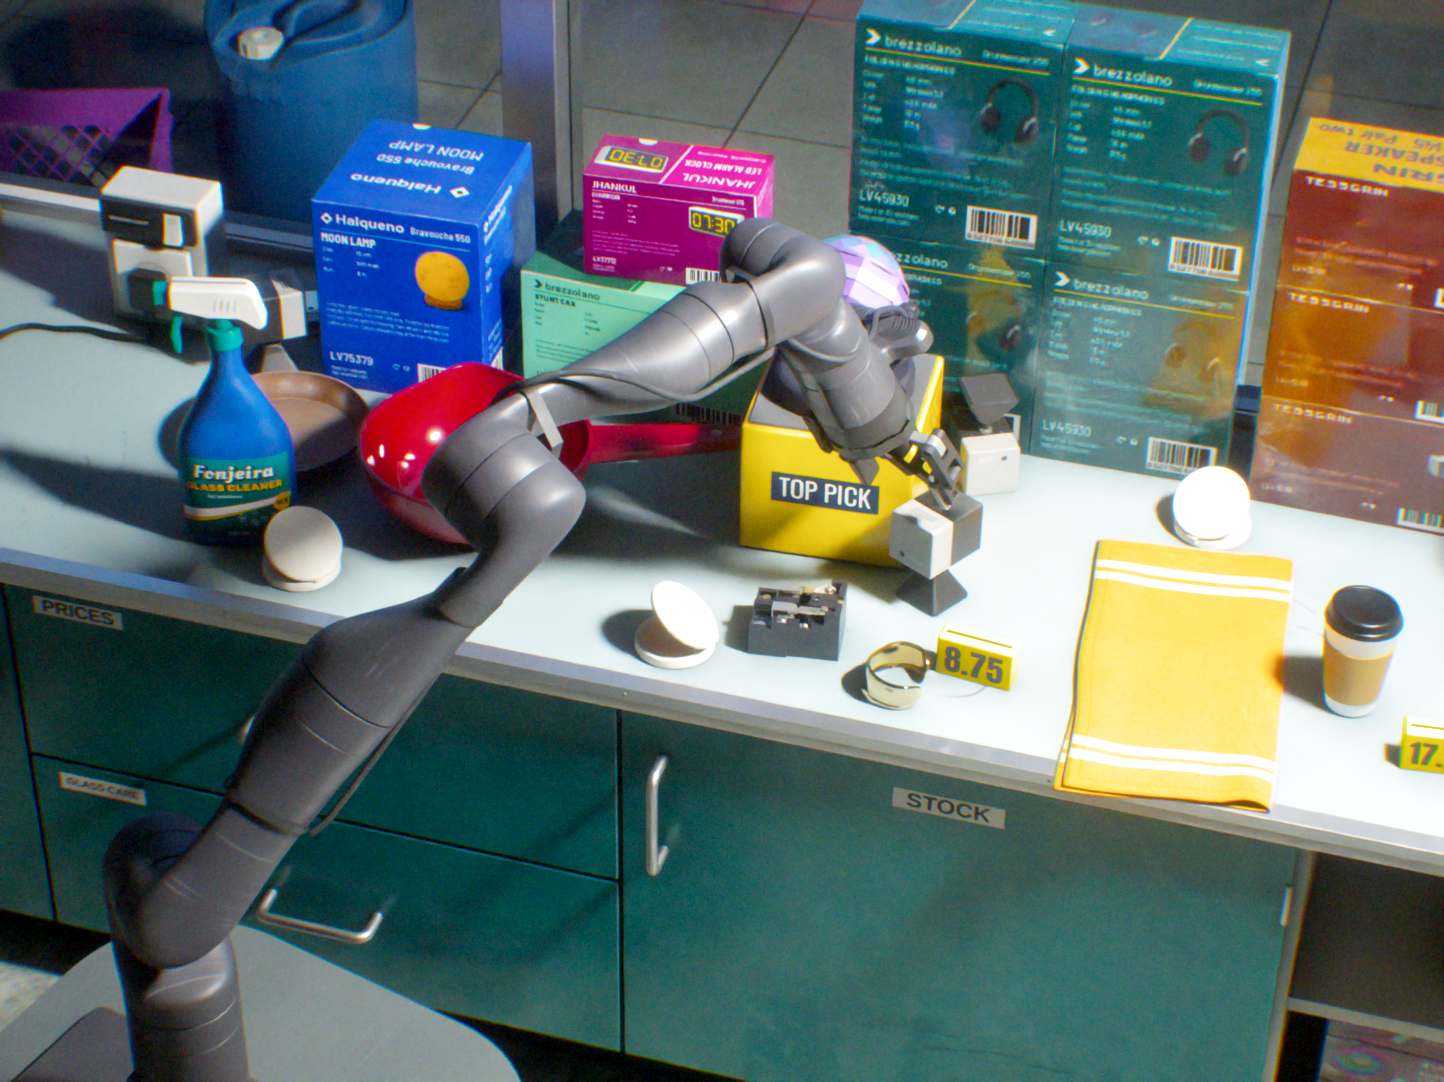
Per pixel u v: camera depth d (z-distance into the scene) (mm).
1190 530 2857
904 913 2759
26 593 2854
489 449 2276
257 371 3060
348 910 2973
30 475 2932
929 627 2761
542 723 2756
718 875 2800
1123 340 2877
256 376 3027
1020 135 2783
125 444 2976
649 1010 2929
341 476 2938
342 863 2937
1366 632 2598
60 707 2928
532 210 3078
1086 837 2645
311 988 2739
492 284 2985
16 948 3201
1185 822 2588
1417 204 2696
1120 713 2658
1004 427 2928
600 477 2942
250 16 4110
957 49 2751
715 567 2829
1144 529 2886
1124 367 2893
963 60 2755
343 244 2961
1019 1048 2814
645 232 2930
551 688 2712
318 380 3029
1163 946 2691
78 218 3307
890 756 2642
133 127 4202
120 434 2990
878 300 2718
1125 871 2654
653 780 2709
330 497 2910
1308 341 2808
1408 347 2779
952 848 2698
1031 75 2745
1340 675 2635
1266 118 2706
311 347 3119
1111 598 2787
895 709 2667
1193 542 2862
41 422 3005
